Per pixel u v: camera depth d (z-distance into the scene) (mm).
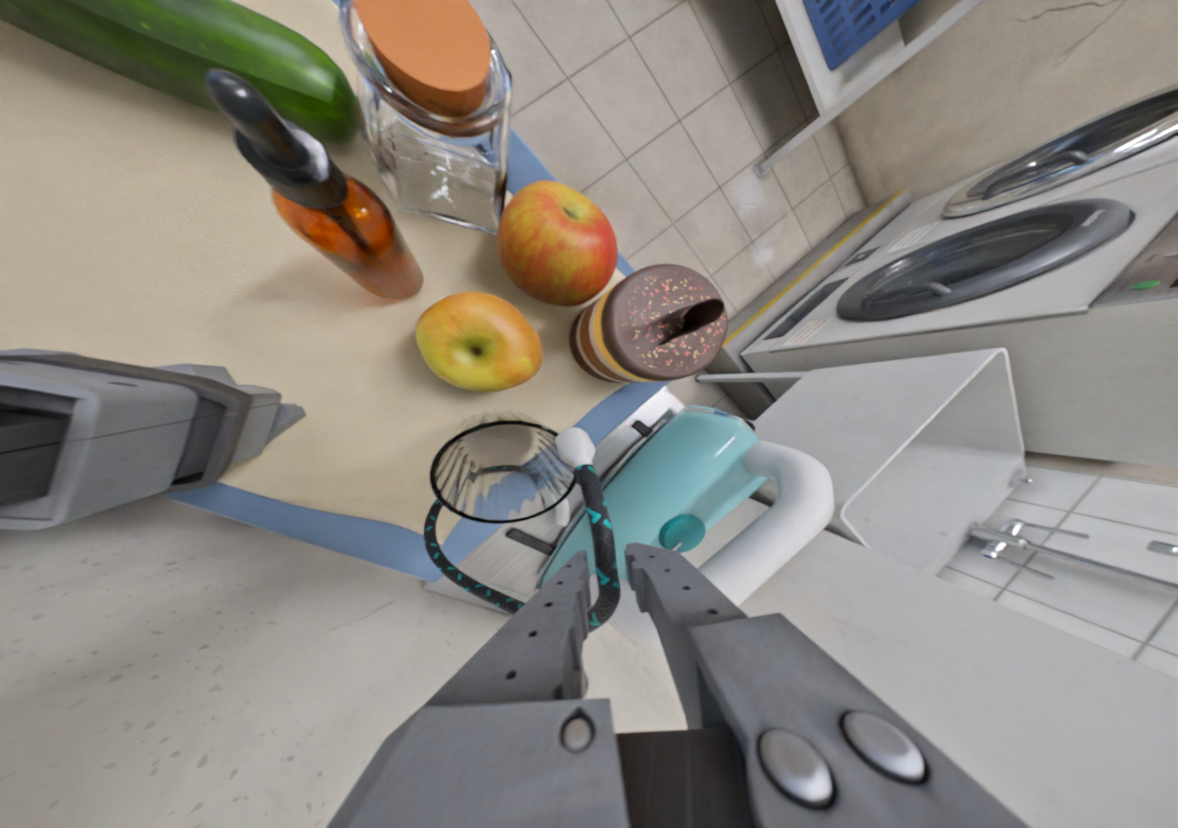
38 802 85
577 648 61
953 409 715
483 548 256
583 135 941
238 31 107
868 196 1390
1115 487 659
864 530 801
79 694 105
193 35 105
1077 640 318
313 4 137
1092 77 868
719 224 1185
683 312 142
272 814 106
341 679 156
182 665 126
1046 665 318
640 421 273
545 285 162
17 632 108
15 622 110
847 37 840
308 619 173
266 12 133
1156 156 628
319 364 172
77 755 94
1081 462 727
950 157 1149
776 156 1109
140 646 124
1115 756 264
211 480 110
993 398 636
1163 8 747
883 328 735
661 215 1094
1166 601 523
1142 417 559
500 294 196
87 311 137
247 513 179
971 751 306
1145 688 279
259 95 68
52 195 126
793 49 1107
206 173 139
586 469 100
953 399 692
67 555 135
